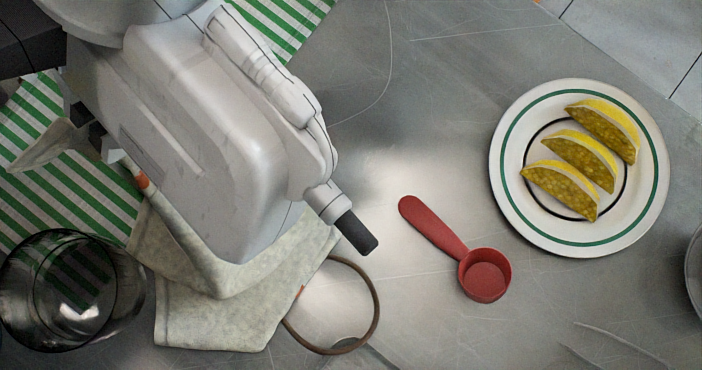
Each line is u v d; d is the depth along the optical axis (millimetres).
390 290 535
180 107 210
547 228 529
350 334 530
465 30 567
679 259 541
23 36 200
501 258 517
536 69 563
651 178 535
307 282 536
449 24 568
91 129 296
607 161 523
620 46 1486
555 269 539
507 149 538
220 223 235
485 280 530
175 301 529
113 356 527
